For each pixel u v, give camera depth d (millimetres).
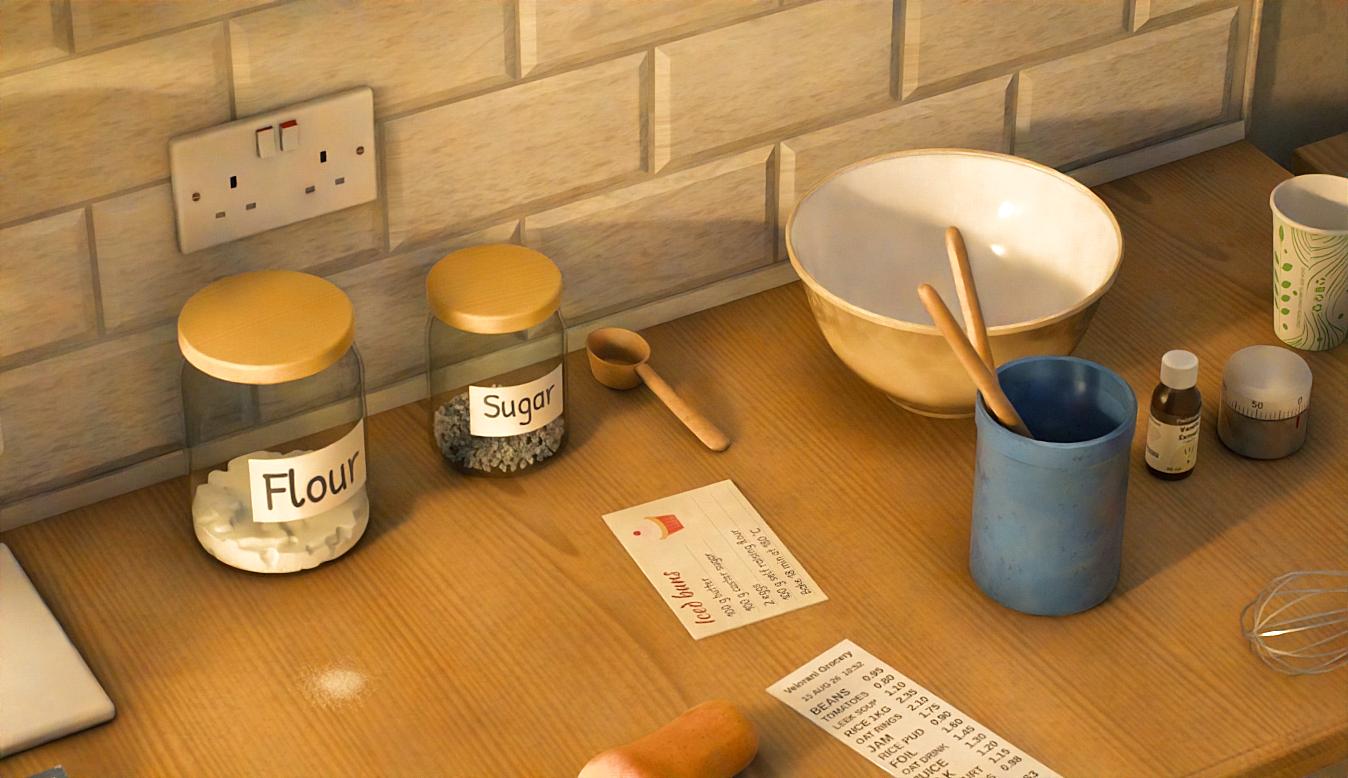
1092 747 2214
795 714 2239
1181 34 2738
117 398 2392
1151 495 2432
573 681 2266
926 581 2353
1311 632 2309
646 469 2456
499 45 2407
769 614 2321
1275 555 2377
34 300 2318
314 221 2402
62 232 2303
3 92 2228
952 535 2394
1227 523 2406
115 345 2372
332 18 2326
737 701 2250
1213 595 2341
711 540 2387
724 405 2520
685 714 2170
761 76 2540
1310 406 2521
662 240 2570
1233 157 2804
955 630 2310
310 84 2343
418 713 2239
